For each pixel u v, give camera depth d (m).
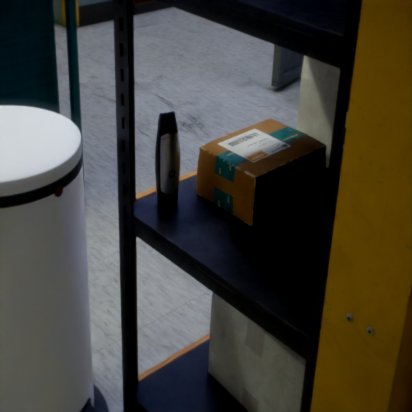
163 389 1.483
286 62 3.232
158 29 3.941
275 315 1.045
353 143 0.767
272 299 1.075
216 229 1.234
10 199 1.167
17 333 1.282
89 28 3.913
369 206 0.775
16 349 1.296
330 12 0.893
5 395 1.337
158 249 1.234
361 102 0.745
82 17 3.917
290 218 1.274
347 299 0.838
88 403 1.494
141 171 2.536
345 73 0.824
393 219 0.755
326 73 1.370
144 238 1.259
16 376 1.322
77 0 3.858
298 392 1.282
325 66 1.367
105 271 2.023
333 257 0.836
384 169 0.746
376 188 0.761
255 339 1.350
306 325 1.026
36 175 1.175
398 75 0.702
